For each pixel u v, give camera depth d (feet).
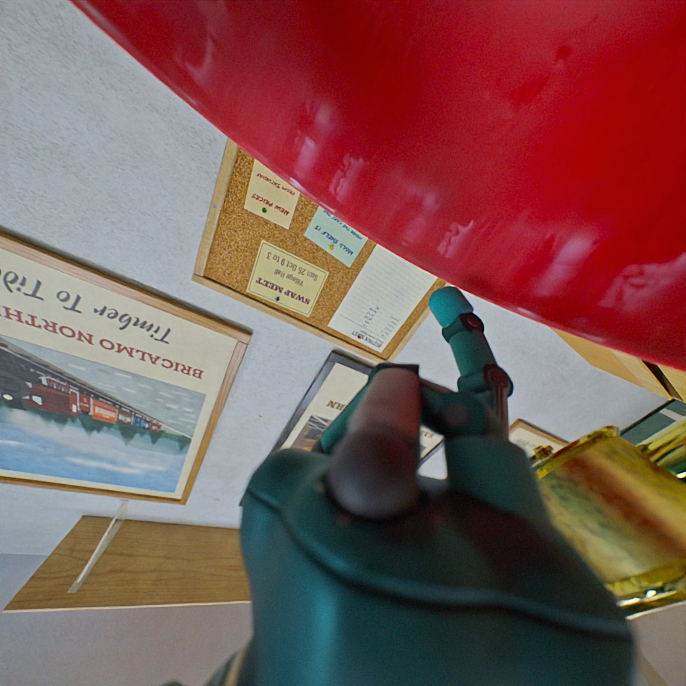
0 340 1.152
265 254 1.116
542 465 0.343
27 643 2.013
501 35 0.327
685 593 0.260
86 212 0.944
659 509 0.258
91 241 1.002
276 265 1.152
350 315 1.363
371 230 0.576
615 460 0.307
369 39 0.355
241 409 1.681
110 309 1.154
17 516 2.019
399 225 0.549
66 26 0.684
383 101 0.415
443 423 0.198
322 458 0.199
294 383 1.618
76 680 1.989
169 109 0.819
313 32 0.338
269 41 0.330
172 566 2.172
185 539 2.393
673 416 2.497
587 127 0.312
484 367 0.311
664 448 0.299
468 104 0.389
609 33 0.272
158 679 2.202
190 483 2.012
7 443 1.524
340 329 1.404
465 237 0.481
